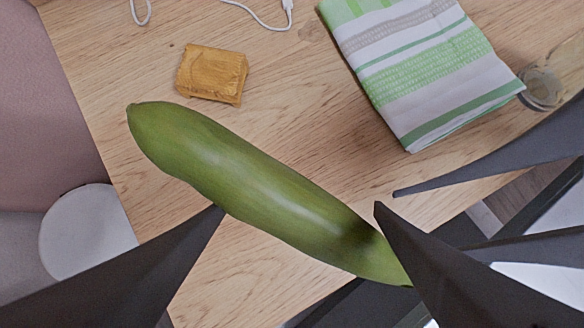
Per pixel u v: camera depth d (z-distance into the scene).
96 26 0.354
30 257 0.780
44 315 0.061
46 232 0.688
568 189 0.386
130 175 0.316
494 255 0.122
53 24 0.352
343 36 0.346
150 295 0.078
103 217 0.693
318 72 0.352
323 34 0.364
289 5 0.363
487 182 0.331
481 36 0.343
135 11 0.360
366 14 0.350
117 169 0.317
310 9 0.371
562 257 0.113
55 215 0.696
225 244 0.305
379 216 0.145
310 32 0.364
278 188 0.127
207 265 0.300
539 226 0.370
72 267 0.671
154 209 0.310
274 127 0.335
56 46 0.346
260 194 0.124
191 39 0.355
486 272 0.081
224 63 0.315
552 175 1.176
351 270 0.142
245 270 0.300
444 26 0.355
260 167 0.127
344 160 0.330
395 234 0.120
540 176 1.173
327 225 0.131
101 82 0.338
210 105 0.337
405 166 0.331
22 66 0.432
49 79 0.477
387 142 0.336
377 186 0.325
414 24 0.356
